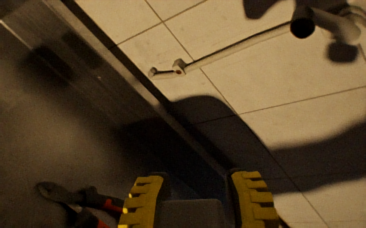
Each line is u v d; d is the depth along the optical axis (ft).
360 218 2.277
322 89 1.479
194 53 1.528
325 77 1.422
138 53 1.634
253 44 1.342
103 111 1.886
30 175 1.507
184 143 1.908
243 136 1.920
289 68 1.441
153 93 1.847
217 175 2.091
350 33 0.982
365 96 1.435
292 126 1.729
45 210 1.526
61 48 1.564
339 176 1.956
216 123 1.896
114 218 1.807
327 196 2.169
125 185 1.909
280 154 1.953
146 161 2.072
